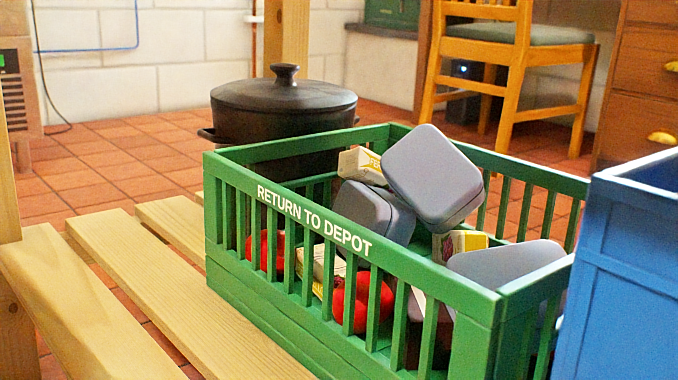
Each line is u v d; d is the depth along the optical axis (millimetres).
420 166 716
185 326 647
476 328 407
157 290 716
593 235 327
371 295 491
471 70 2550
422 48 2492
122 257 792
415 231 847
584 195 641
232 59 2745
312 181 781
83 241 842
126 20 2389
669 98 1785
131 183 1747
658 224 301
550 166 2113
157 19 2467
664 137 1791
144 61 2483
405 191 710
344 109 829
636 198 305
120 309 673
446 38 2057
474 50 1983
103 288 714
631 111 1875
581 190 643
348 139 801
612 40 2506
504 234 1526
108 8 2335
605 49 2535
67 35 2266
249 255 703
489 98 2444
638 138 1873
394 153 733
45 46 2228
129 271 757
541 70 2781
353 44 3098
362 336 617
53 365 949
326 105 803
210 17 2614
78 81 2338
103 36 2350
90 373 566
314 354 570
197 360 600
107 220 902
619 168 337
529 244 564
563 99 2722
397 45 2862
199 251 819
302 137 752
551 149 2333
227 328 648
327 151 828
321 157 825
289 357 604
